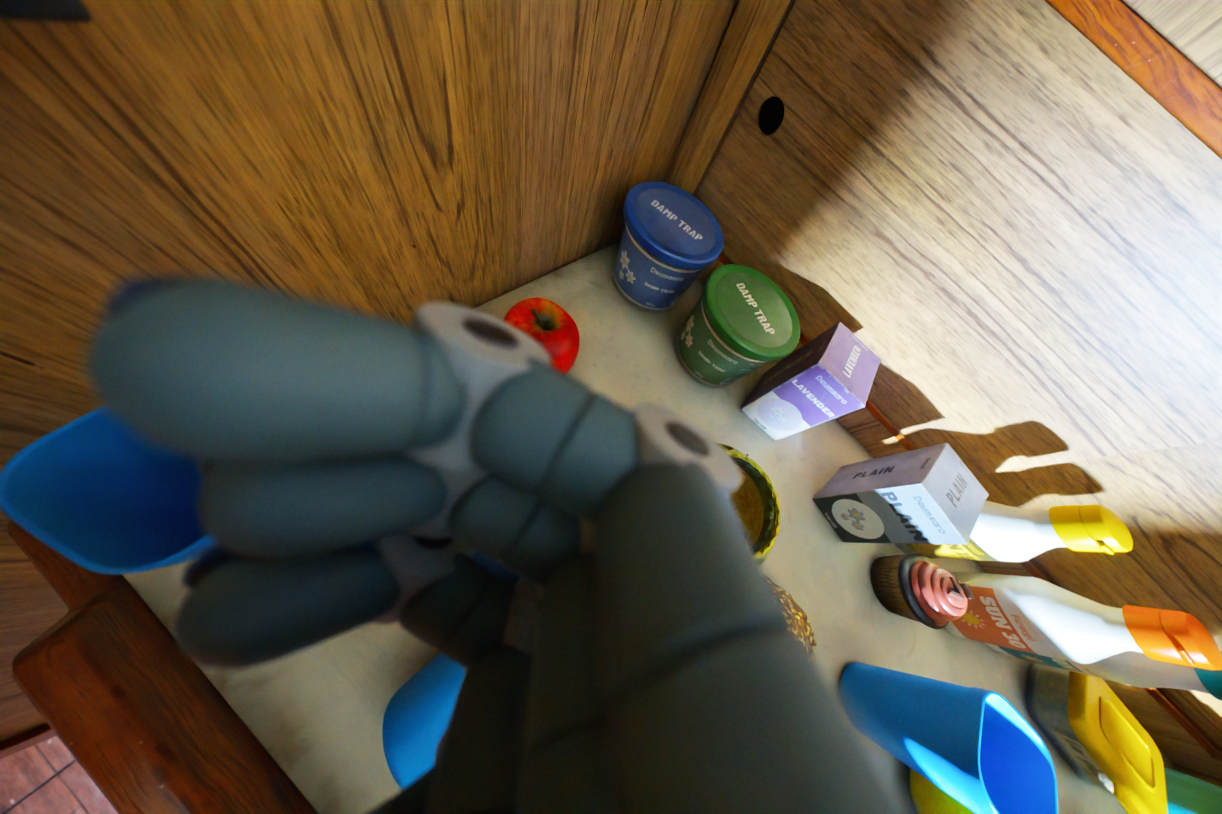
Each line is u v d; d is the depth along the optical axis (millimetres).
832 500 313
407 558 72
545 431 51
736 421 338
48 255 107
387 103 140
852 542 315
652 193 300
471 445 53
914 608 280
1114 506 279
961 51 192
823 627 282
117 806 118
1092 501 287
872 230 268
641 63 220
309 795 154
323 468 50
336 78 124
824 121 248
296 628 57
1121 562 300
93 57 89
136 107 99
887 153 236
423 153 165
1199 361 201
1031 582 269
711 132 299
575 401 53
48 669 123
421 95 147
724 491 54
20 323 114
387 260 195
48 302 115
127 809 118
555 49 173
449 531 72
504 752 60
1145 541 279
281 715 160
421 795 69
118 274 122
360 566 66
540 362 56
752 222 327
